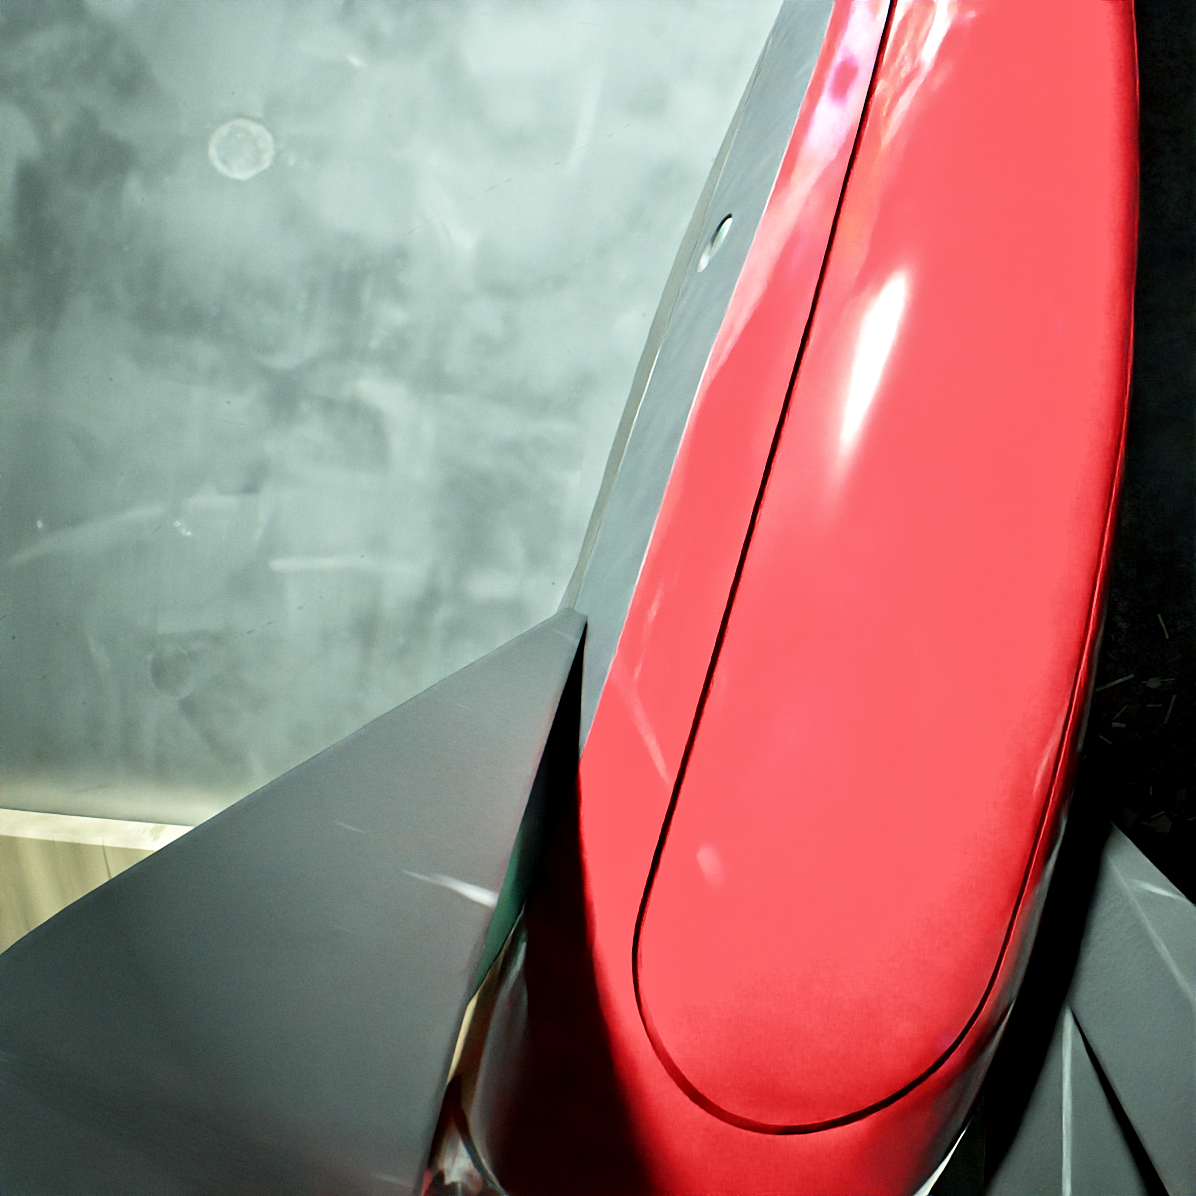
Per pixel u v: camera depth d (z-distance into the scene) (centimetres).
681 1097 8.5
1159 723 137.9
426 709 7.9
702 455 9.6
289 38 30.5
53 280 31.1
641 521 9.8
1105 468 10.0
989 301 9.8
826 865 8.5
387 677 35.2
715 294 10.8
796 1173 8.9
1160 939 9.9
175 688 34.4
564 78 31.8
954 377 9.5
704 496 9.3
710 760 8.5
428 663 35.3
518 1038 8.7
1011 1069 10.5
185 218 31.3
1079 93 11.3
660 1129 8.5
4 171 30.1
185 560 33.6
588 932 8.5
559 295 33.3
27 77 29.6
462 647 35.3
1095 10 12.2
